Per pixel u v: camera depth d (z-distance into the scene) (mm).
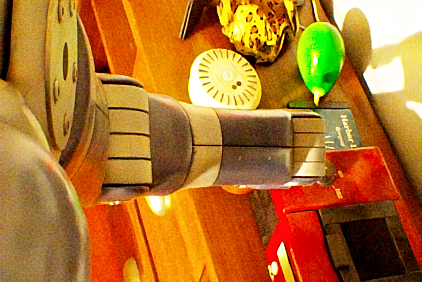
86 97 328
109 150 559
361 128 1311
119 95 567
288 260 1014
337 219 1036
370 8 1360
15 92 229
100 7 1696
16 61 233
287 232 1014
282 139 764
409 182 1301
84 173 449
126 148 567
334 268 984
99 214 1813
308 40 1285
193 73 1225
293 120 804
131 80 581
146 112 601
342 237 1020
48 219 150
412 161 1288
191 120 671
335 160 1102
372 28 1359
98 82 466
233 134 710
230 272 1071
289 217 1018
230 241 1101
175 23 1331
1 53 230
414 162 1283
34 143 163
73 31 291
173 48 1294
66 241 153
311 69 1282
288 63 1354
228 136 704
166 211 1272
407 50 1273
